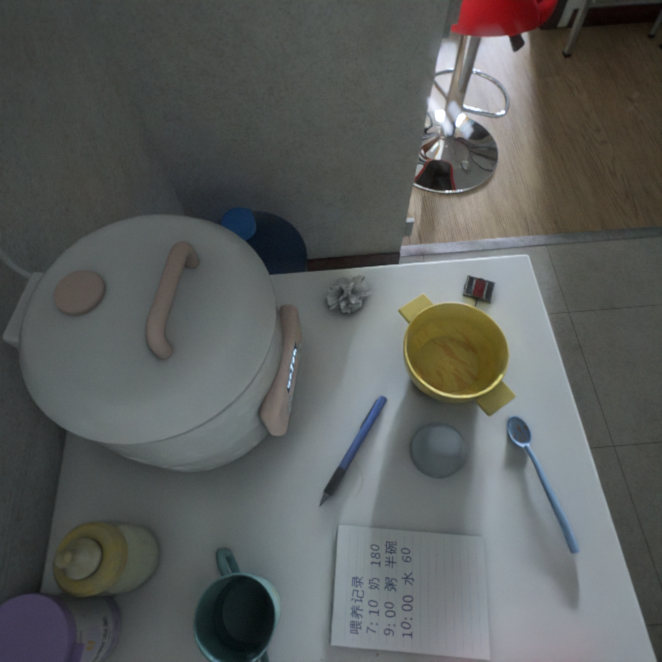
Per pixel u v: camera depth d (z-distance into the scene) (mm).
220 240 397
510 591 460
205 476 513
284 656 441
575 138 1705
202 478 512
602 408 1277
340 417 538
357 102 939
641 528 1147
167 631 451
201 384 346
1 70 509
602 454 1224
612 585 460
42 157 574
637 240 1509
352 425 533
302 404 545
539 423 530
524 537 480
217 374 351
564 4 1884
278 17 780
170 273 343
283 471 513
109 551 395
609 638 441
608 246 1502
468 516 490
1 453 461
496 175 1638
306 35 811
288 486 506
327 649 442
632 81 1828
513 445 520
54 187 596
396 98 938
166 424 346
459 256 1498
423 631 441
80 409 341
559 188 1608
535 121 1747
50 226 579
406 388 551
